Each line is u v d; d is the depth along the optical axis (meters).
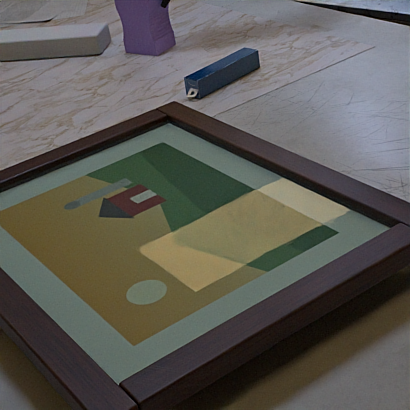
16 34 1.658
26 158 1.234
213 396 0.735
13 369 0.809
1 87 1.521
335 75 1.340
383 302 0.815
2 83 1.539
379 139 1.121
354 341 0.771
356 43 1.450
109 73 1.505
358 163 1.070
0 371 0.810
